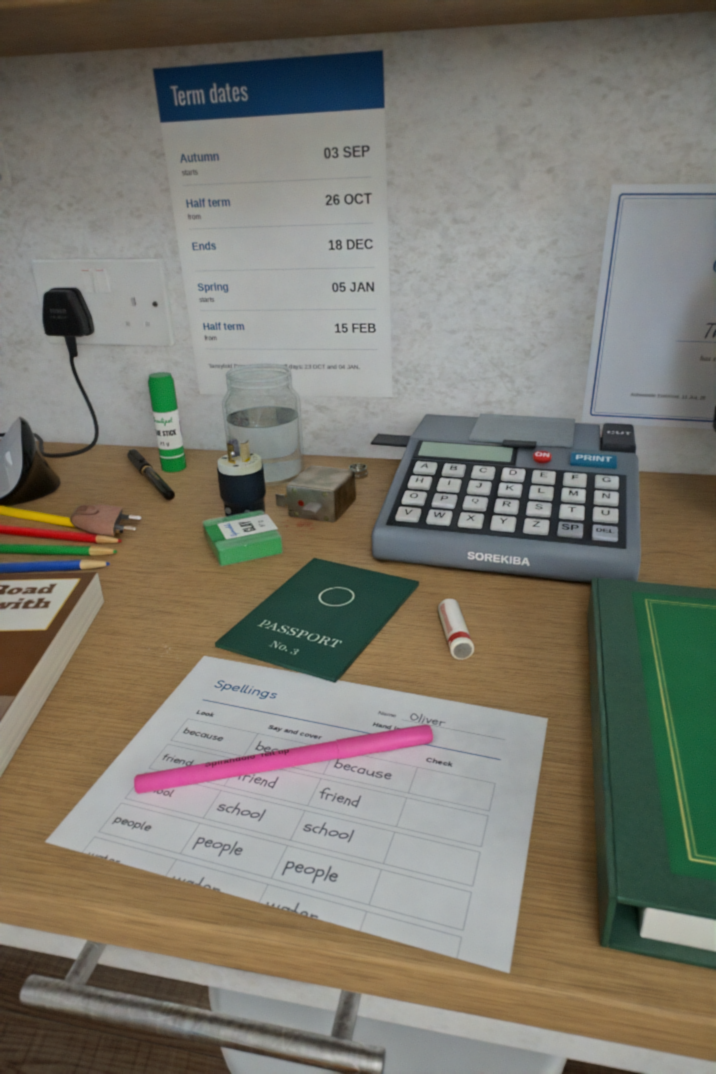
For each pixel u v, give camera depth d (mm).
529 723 399
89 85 680
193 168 693
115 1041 955
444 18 559
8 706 385
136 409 820
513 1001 277
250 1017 539
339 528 619
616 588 465
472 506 553
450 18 560
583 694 420
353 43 622
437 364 729
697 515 623
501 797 354
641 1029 269
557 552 514
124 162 704
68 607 471
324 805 352
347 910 302
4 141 719
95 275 751
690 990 270
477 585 530
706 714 358
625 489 558
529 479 579
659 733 347
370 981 290
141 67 664
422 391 744
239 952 299
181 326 766
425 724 387
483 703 415
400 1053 516
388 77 628
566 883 311
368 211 678
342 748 374
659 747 339
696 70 583
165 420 718
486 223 663
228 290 738
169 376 707
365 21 561
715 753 335
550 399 721
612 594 459
